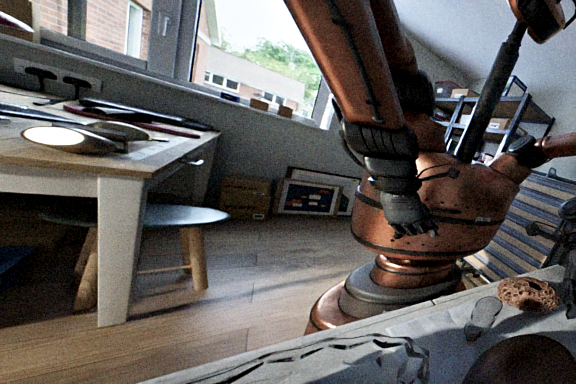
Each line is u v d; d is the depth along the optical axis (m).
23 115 0.591
